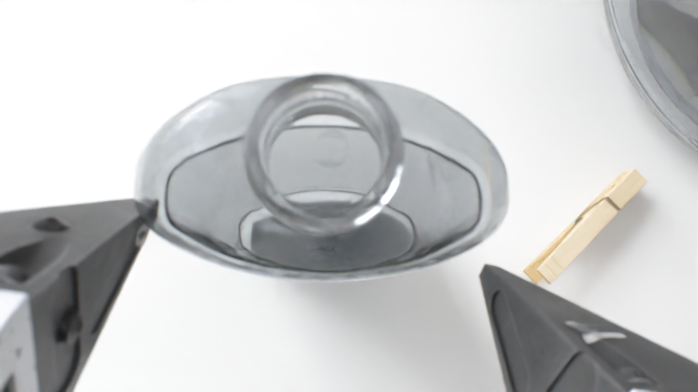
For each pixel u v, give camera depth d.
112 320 0.253
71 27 0.276
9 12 0.275
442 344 0.260
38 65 0.271
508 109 0.283
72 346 0.092
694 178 0.283
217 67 0.277
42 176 0.262
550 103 0.285
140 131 0.269
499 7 0.293
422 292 0.264
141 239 0.123
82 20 0.277
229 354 0.254
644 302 0.270
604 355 0.104
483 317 0.264
